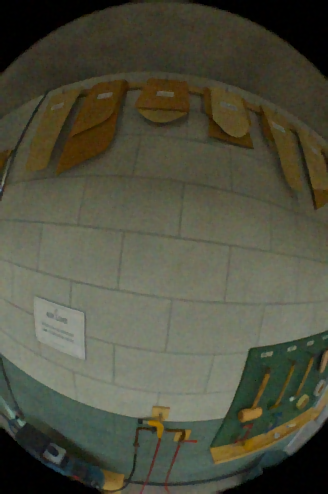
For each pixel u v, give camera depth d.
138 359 0.522
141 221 0.553
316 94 0.322
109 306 0.535
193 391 0.511
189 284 0.540
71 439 0.471
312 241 0.550
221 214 0.555
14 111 0.621
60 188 0.564
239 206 0.557
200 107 0.590
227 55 0.411
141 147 0.573
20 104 0.605
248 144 0.545
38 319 0.524
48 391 0.501
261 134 0.583
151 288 0.539
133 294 0.538
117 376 0.516
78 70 0.527
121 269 0.543
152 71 0.611
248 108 0.580
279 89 0.478
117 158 0.570
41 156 0.520
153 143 0.574
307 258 0.545
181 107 0.531
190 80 0.607
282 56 0.246
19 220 0.556
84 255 0.546
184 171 0.566
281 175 0.569
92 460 0.452
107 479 0.332
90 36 0.300
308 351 0.493
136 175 0.565
